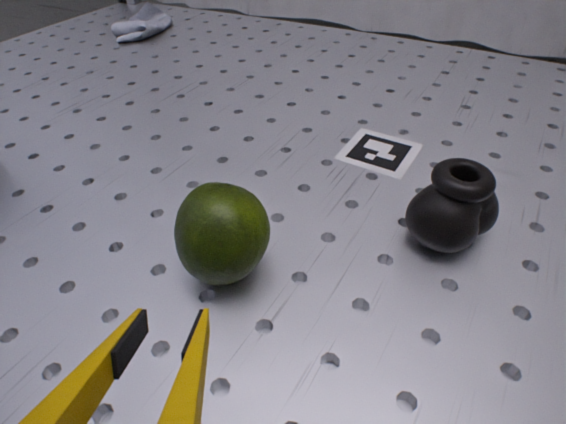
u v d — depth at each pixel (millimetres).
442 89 544
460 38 691
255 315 281
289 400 235
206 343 142
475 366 245
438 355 252
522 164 405
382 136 455
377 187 385
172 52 696
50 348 266
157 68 641
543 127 460
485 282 294
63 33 818
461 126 467
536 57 801
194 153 443
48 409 100
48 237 349
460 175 308
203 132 478
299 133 467
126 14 907
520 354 250
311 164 418
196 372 116
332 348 259
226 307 287
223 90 566
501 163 408
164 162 432
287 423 228
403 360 251
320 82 575
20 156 454
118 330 141
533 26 603
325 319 276
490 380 238
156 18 805
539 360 246
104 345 131
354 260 316
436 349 255
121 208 376
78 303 294
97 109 537
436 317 273
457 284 294
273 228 347
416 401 232
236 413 230
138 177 413
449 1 650
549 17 589
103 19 884
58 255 332
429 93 536
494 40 652
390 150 433
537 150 424
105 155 448
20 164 441
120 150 454
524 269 302
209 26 805
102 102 554
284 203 372
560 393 230
